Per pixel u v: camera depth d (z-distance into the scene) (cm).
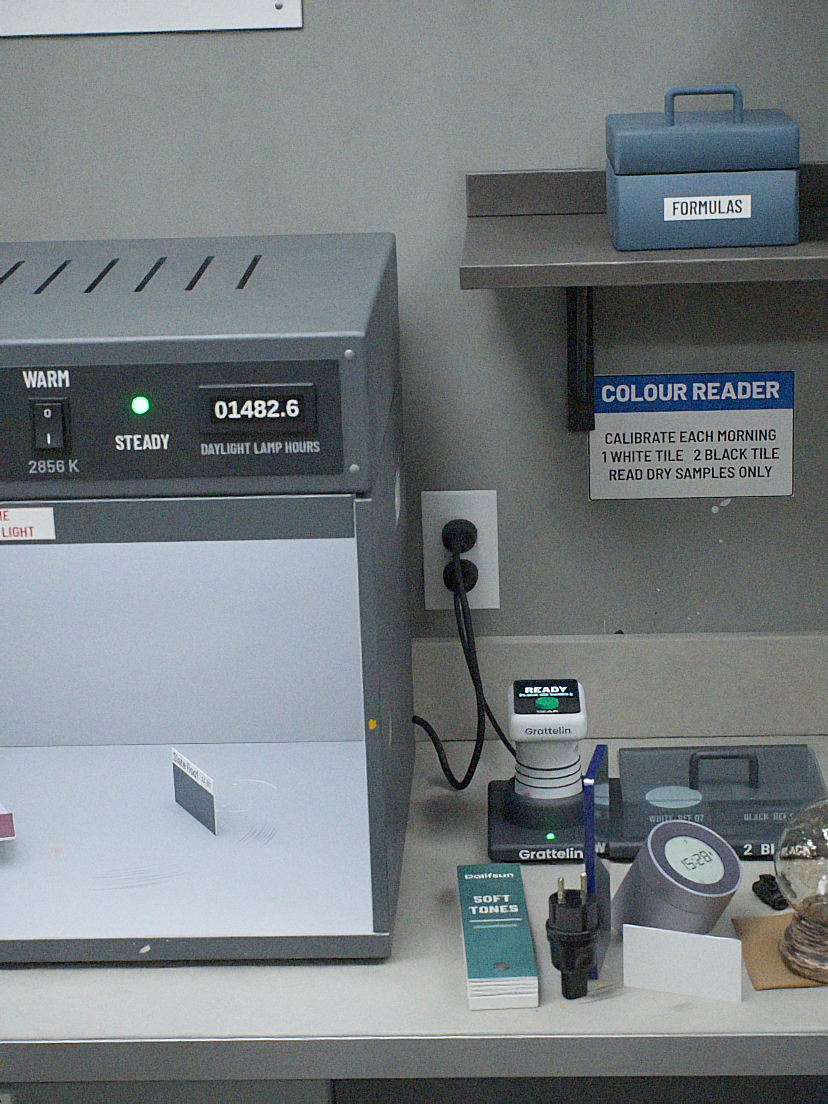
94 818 216.8
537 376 230.5
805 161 223.1
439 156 225.1
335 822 214.0
